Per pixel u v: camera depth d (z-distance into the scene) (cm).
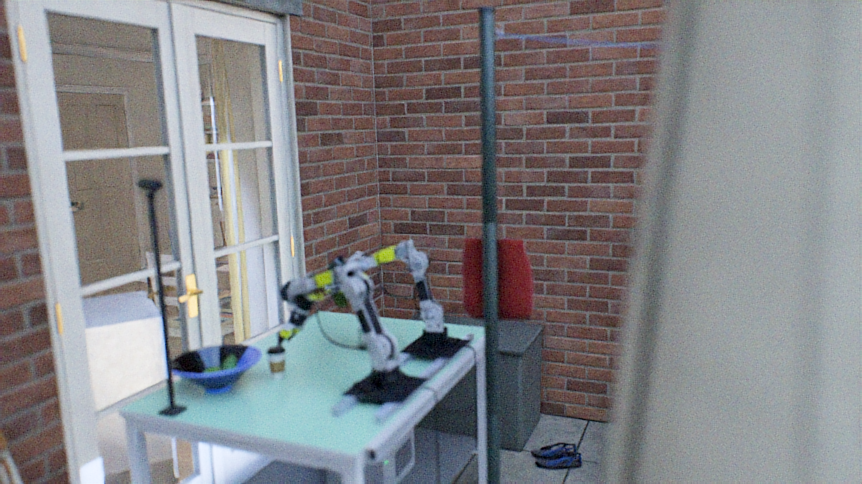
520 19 334.8
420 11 354.3
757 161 54.4
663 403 62.3
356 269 215.5
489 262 209.7
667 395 61.9
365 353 253.9
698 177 58.5
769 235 54.3
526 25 334.1
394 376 209.5
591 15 321.5
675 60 61.6
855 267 52.7
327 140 329.7
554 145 338.8
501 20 338.5
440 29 351.7
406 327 284.8
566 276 348.4
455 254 370.5
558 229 345.4
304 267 315.3
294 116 302.9
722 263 56.4
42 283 192.5
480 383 281.1
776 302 54.3
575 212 340.8
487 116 201.8
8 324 184.0
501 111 346.7
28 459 191.2
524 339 327.1
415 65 360.6
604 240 337.2
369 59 366.3
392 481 251.0
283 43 298.2
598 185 333.8
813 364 53.8
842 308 53.0
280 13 292.3
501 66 342.6
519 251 210.5
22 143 185.6
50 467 197.5
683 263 60.1
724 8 56.2
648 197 66.7
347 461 178.0
